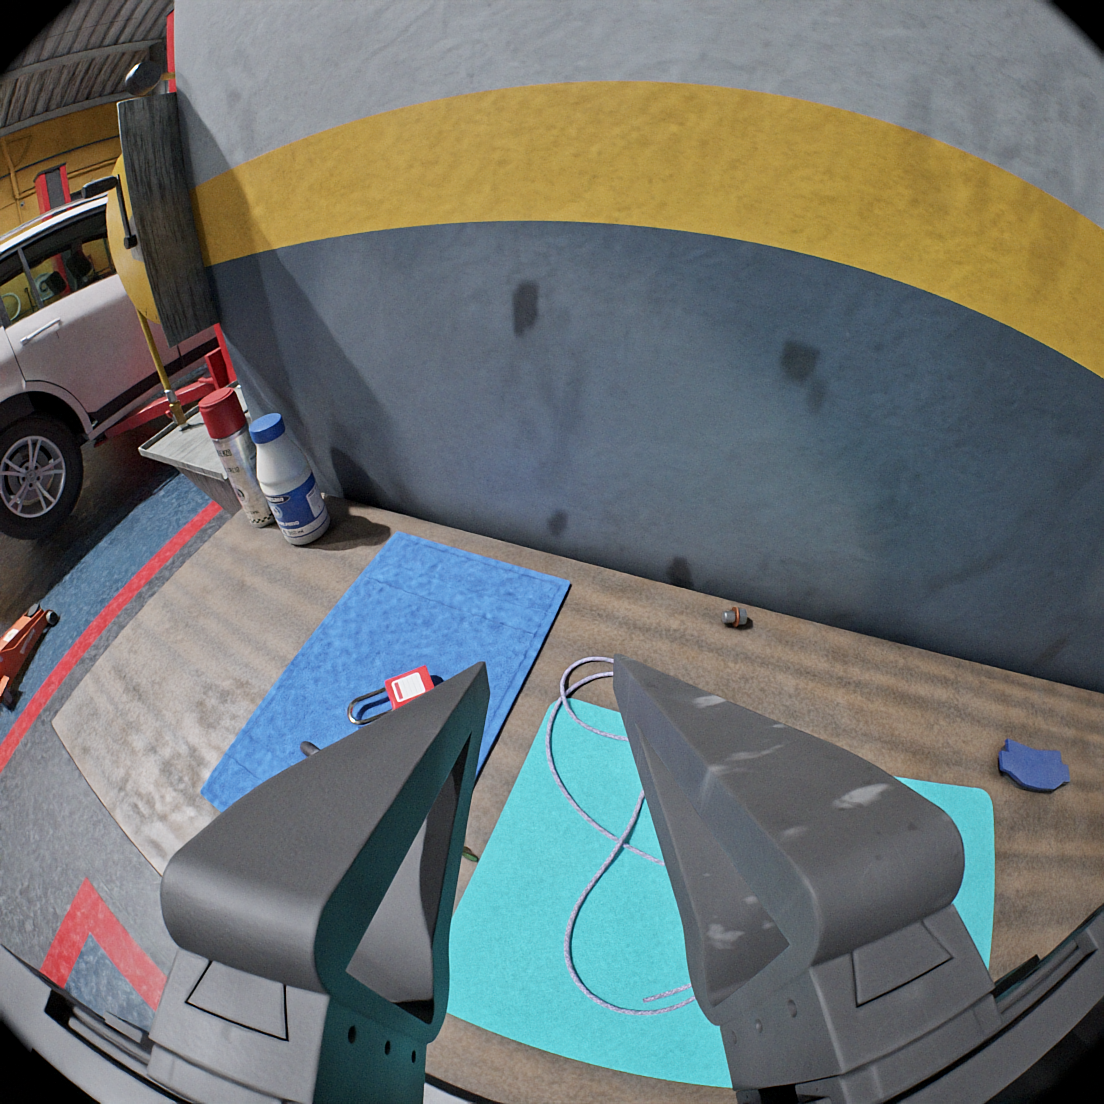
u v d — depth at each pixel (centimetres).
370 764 5.6
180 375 225.8
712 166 25.5
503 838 33.0
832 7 13.1
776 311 31.3
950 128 15.8
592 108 24.9
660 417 41.5
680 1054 19.5
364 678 43.5
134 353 185.6
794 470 39.7
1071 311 18.8
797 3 13.9
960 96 13.5
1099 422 22.0
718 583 52.4
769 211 26.3
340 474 64.1
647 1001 22.8
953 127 15.6
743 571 49.9
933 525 36.8
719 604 51.2
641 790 35.7
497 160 29.8
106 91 221.7
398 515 62.4
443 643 46.9
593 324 37.7
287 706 40.5
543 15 19.8
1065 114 9.0
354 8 20.1
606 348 38.8
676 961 25.3
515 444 49.5
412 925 5.5
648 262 32.4
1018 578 35.2
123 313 167.1
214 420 48.1
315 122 29.5
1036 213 16.0
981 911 22.3
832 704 41.2
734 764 5.3
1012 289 20.9
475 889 29.8
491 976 24.6
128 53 183.3
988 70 10.7
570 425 45.6
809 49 16.4
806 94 19.1
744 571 49.8
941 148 17.2
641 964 25.3
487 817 34.5
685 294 33.2
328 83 26.2
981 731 36.3
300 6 19.5
